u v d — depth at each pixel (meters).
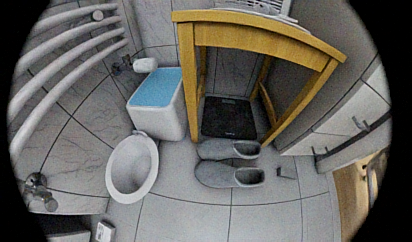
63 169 0.156
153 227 0.271
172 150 0.457
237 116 0.538
